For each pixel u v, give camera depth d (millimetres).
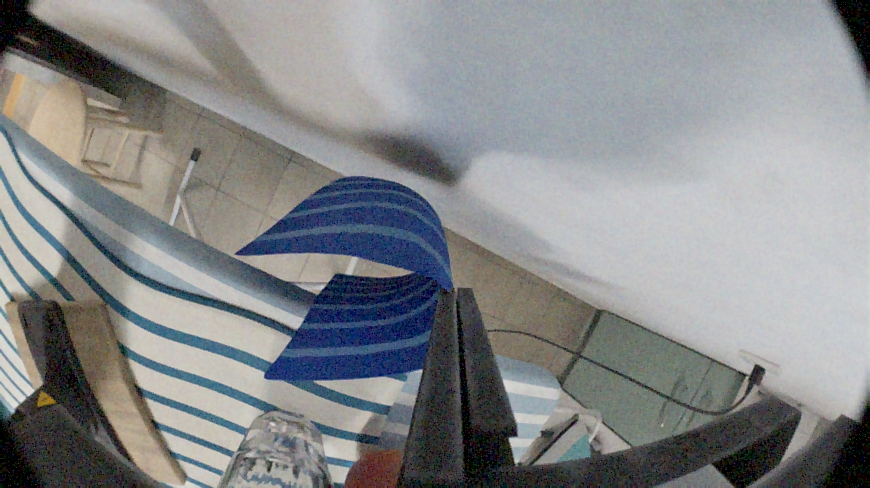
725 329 249
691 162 75
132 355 144
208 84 375
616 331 1171
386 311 167
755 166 53
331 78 169
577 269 481
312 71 169
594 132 98
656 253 179
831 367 91
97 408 120
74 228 119
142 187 790
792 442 435
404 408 208
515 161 171
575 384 1229
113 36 230
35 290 104
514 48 77
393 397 202
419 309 150
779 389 426
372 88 161
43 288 108
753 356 268
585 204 175
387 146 298
